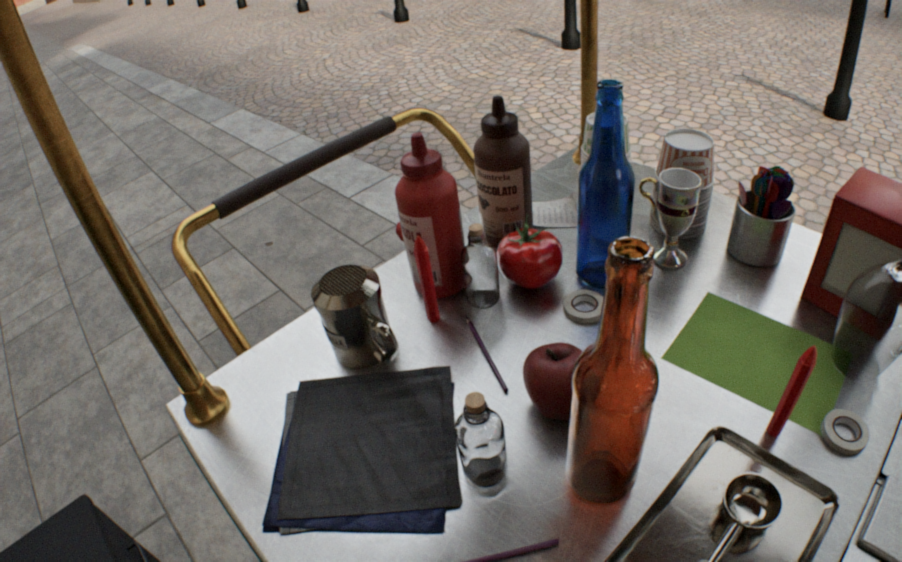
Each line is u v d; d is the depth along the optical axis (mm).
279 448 505
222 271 2352
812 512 389
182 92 4715
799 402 477
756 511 398
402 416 518
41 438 1690
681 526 402
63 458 1617
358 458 486
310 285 2203
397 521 437
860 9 2521
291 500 457
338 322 532
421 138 544
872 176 512
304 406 538
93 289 2376
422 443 493
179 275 2371
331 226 2531
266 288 2221
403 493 455
